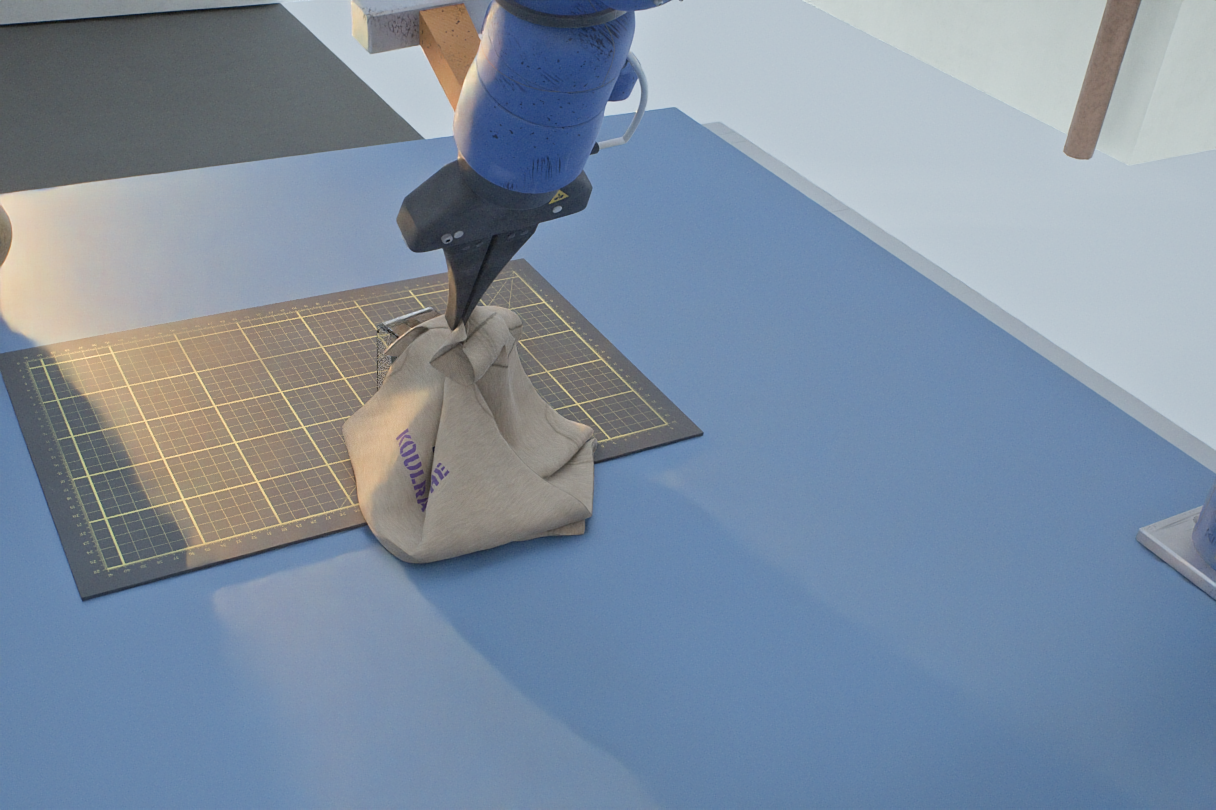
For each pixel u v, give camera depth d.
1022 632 0.849
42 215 1.208
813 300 1.197
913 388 1.085
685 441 0.995
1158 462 1.025
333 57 4.207
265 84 3.968
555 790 0.712
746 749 0.747
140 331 1.053
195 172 1.310
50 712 0.727
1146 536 0.929
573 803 0.706
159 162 3.455
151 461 0.915
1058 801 0.735
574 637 0.810
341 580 0.835
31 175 3.329
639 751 0.739
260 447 0.939
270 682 0.759
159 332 1.054
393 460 0.876
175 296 1.108
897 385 1.087
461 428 0.871
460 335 0.870
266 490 0.899
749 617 0.839
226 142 3.596
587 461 0.946
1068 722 0.786
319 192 1.296
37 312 1.069
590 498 0.917
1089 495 0.981
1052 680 0.814
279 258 1.178
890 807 0.721
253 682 0.758
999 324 1.195
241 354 1.037
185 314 1.085
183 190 1.274
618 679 0.784
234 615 0.801
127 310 1.083
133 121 3.660
